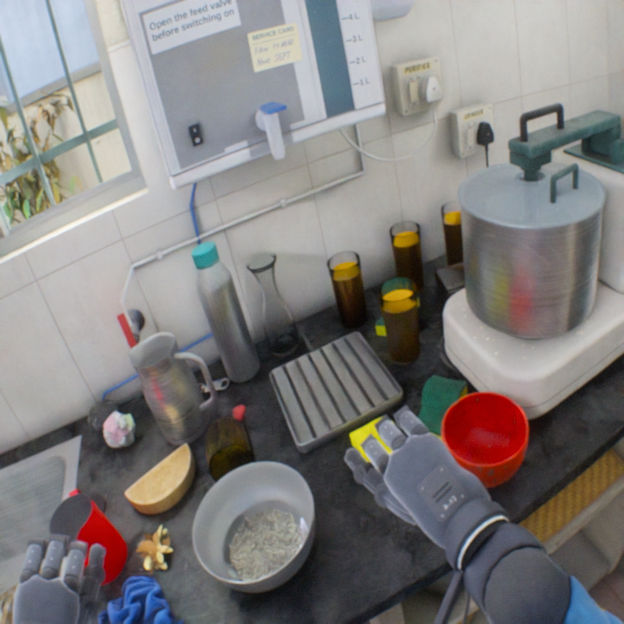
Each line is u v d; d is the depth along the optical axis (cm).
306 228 94.4
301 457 70.7
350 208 96.5
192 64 55.8
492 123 98.3
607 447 58.8
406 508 40.3
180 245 84.4
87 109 225.7
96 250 78.9
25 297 75.9
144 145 75.6
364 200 97.1
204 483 69.9
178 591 54.5
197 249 79.1
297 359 87.5
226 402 85.1
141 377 72.0
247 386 87.7
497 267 59.3
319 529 59.4
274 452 72.7
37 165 80.0
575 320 59.6
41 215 78.7
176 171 60.5
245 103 60.7
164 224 82.5
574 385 63.8
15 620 29.9
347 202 95.7
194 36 54.4
